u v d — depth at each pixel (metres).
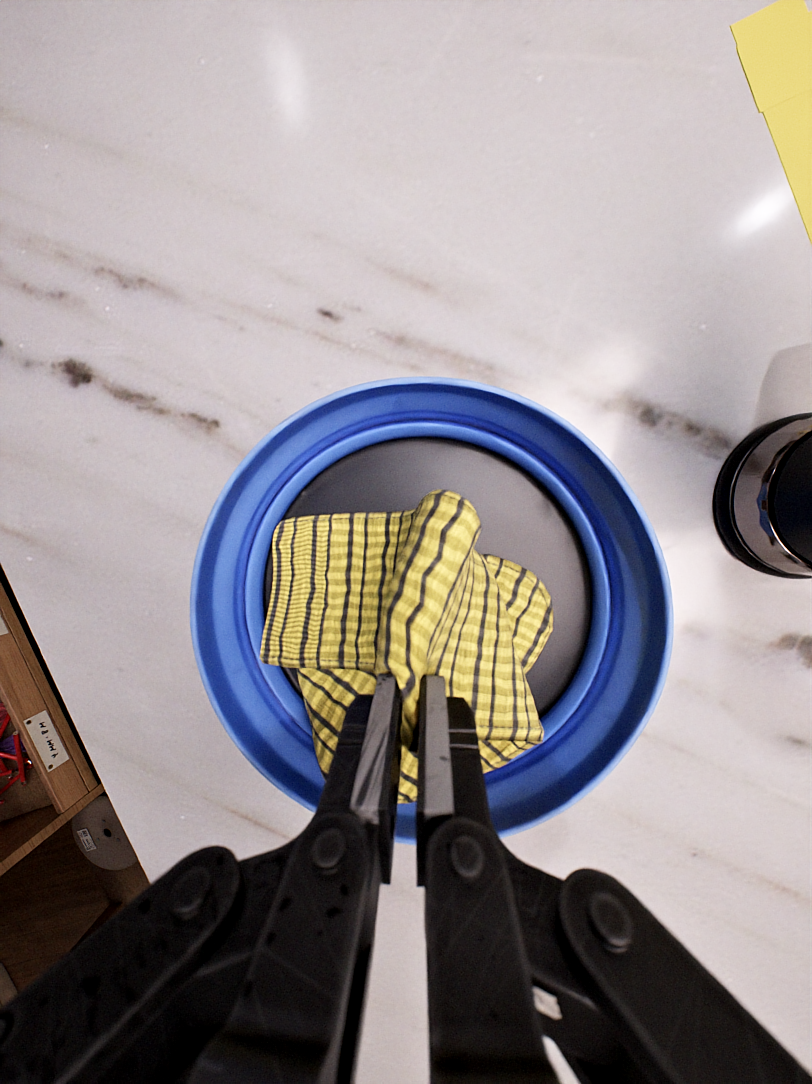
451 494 0.098
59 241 0.157
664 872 0.154
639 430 0.138
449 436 0.138
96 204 0.153
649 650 0.121
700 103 0.124
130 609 0.171
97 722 0.180
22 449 0.169
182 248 0.151
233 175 0.145
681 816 0.151
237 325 0.151
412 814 0.141
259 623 0.155
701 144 0.125
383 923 0.173
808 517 0.110
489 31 0.129
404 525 0.137
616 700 0.129
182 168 0.147
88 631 0.175
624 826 0.154
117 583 0.171
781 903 0.149
